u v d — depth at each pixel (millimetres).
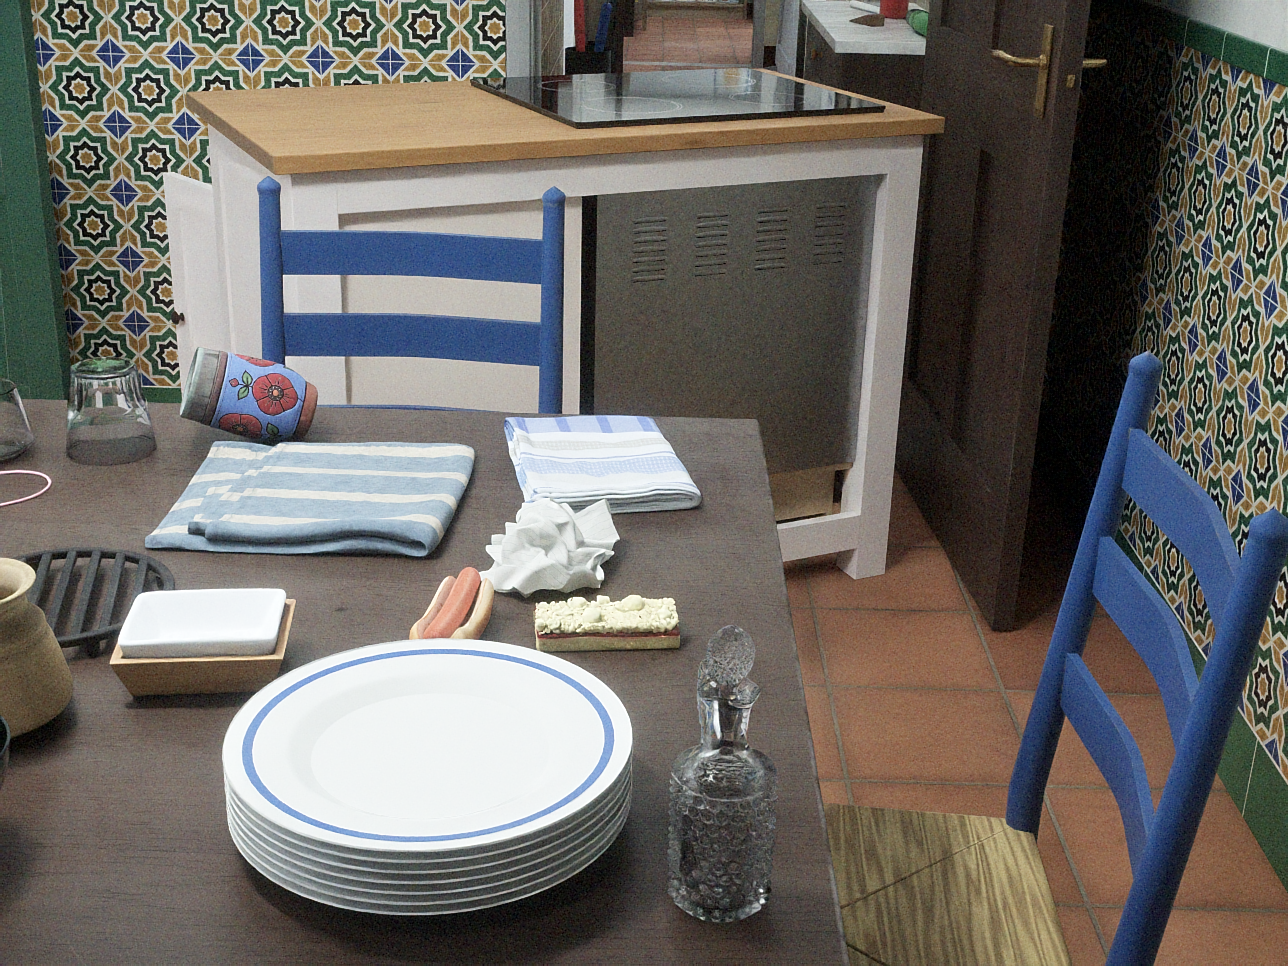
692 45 11144
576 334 2743
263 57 3452
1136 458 1421
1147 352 1420
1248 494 2450
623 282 2757
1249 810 2406
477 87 3041
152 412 1770
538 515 1398
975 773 2529
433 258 2065
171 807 1063
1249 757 2412
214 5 3413
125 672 1175
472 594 1303
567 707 1081
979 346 3091
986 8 2990
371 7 3411
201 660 1175
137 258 3619
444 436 1723
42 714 1123
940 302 3371
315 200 2445
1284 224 2340
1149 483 1391
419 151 2463
